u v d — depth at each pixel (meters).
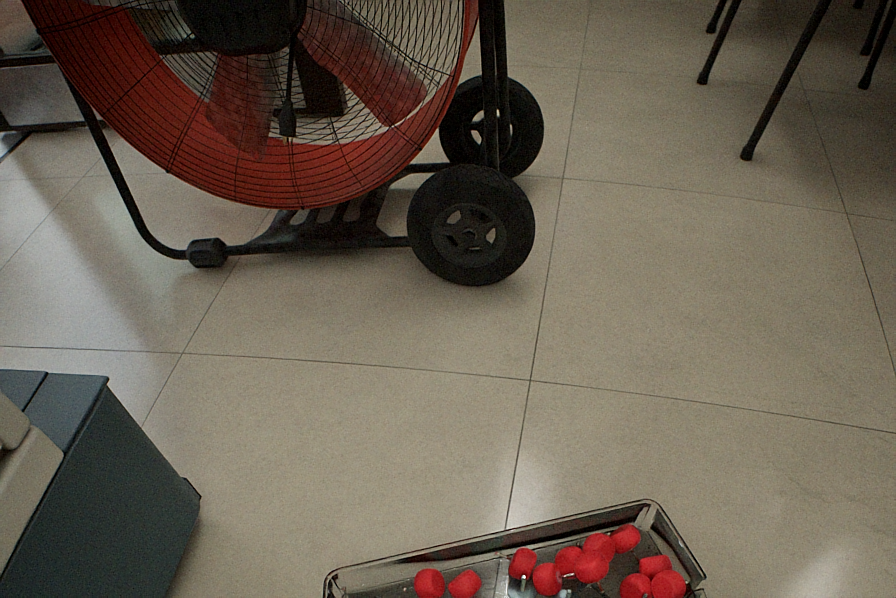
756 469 0.786
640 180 1.125
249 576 0.748
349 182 0.957
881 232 1.032
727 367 0.874
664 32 1.508
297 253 1.057
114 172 0.905
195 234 1.116
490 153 0.829
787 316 0.924
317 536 0.770
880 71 1.370
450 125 1.024
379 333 0.939
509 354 0.902
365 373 0.899
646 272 0.984
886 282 0.962
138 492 0.625
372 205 1.045
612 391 0.859
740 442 0.808
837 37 1.479
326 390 0.887
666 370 0.875
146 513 0.645
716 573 0.718
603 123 1.246
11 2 2.063
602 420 0.835
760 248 1.011
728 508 0.759
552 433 0.828
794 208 1.071
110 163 0.892
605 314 0.937
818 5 0.904
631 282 0.972
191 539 0.778
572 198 1.099
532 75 1.385
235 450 0.844
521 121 1.004
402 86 0.838
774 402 0.839
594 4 1.630
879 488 0.763
